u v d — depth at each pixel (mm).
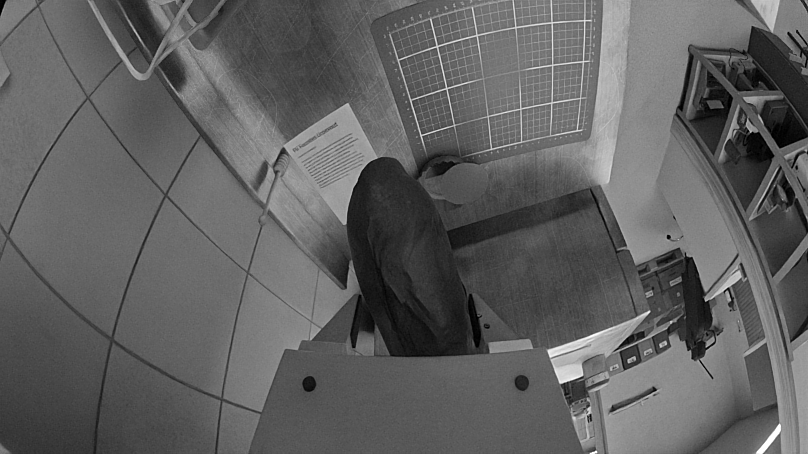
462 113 331
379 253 147
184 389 188
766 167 510
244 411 258
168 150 208
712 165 807
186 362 199
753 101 395
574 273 399
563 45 249
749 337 1740
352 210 157
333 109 323
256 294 327
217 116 274
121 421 104
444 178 385
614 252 379
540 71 279
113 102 125
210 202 270
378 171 152
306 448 76
